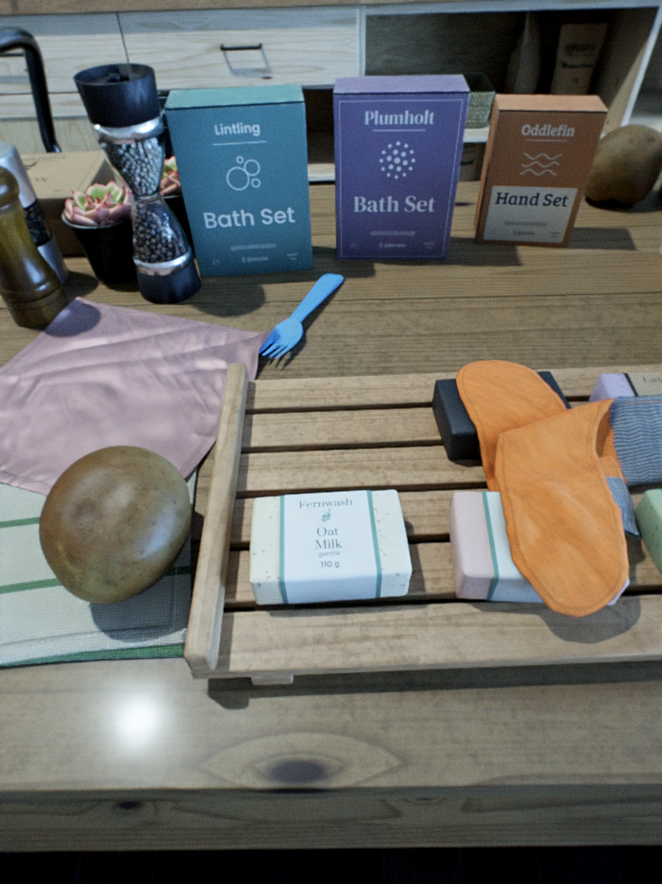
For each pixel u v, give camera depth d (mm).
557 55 1827
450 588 309
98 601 297
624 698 287
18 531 364
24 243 487
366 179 539
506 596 297
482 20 1945
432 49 2006
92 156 653
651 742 273
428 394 420
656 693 289
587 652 283
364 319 526
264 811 772
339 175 538
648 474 348
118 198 543
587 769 266
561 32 1786
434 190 544
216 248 562
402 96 486
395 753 272
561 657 282
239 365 419
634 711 283
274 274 586
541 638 288
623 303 534
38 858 928
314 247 624
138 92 425
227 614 302
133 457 317
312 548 297
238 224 546
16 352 503
